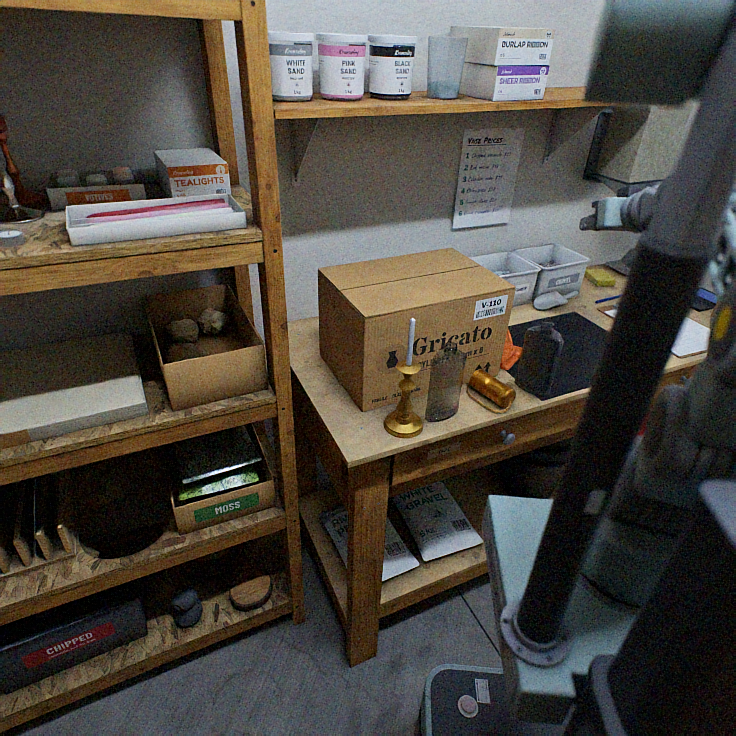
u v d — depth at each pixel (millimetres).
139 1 731
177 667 1569
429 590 1623
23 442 1018
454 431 1155
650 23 342
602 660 620
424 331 1151
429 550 1654
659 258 393
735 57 325
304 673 1563
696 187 364
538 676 655
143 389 1154
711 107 343
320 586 1798
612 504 682
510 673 688
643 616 529
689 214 373
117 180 1055
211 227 947
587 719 616
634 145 1528
